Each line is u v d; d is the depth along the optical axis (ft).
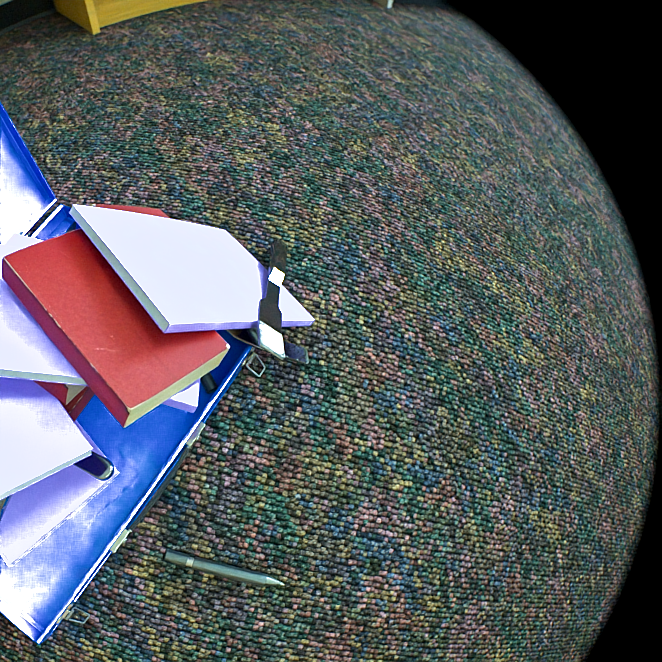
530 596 1.252
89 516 1.503
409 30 2.274
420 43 2.205
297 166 1.828
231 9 2.356
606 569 1.196
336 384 1.557
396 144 1.853
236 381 1.588
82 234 1.227
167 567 1.443
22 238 1.420
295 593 1.385
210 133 1.918
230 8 2.363
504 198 1.741
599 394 1.426
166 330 1.015
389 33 2.237
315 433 1.519
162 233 1.357
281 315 1.347
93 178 1.888
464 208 1.728
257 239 1.732
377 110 1.934
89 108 2.050
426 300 1.615
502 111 1.963
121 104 2.037
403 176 1.791
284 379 1.576
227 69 2.081
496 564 1.318
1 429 1.078
